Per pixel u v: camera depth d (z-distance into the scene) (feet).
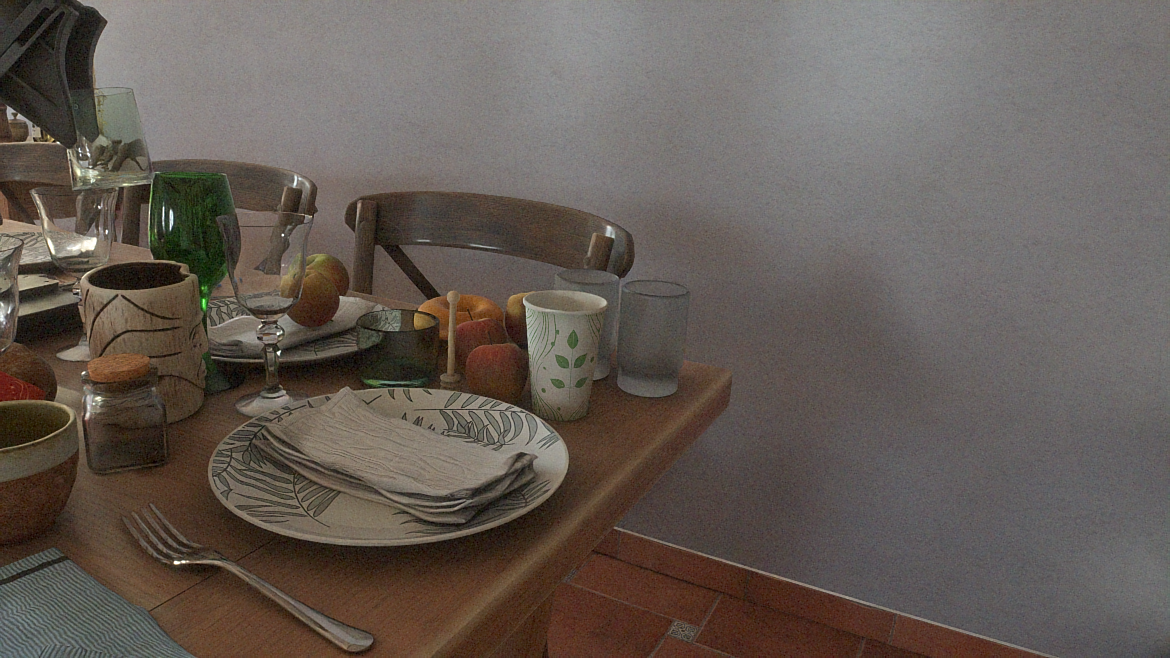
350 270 6.959
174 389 2.282
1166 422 4.459
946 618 5.277
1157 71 4.130
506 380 2.495
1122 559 4.712
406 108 6.334
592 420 2.527
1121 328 4.467
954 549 5.159
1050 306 4.610
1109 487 4.665
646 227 5.644
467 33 5.945
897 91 4.734
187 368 2.303
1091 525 4.754
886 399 5.154
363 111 6.530
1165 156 4.196
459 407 2.422
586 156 5.731
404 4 6.136
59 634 1.385
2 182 6.238
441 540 1.679
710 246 5.465
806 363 5.341
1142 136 4.225
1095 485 4.698
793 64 4.967
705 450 5.811
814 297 5.223
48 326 2.955
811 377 5.346
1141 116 4.207
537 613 3.010
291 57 6.750
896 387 5.110
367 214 4.445
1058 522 4.836
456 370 2.889
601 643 5.360
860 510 5.388
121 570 1.612
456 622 1.535
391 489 1.902
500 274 6.273
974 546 5.097
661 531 6.123
